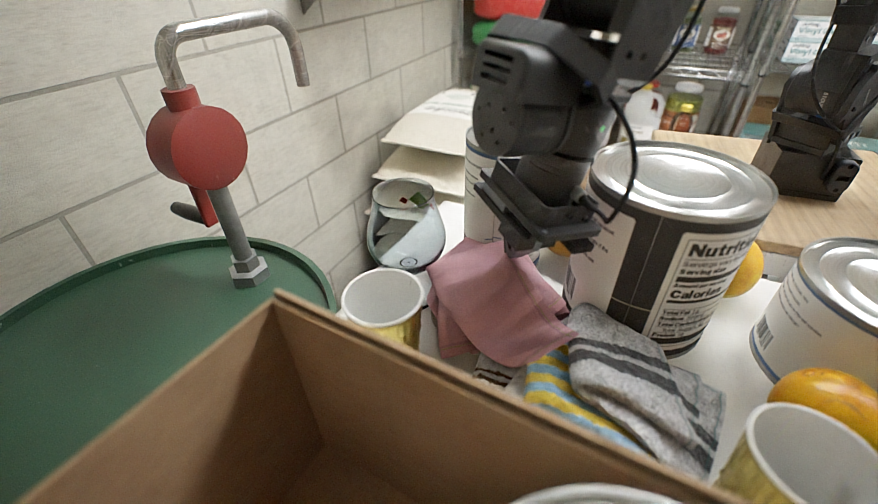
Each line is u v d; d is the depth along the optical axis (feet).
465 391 0.642
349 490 1.061
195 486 0.773
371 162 5.268
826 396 1.007
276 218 4.037
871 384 1.072
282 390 0.924
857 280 1.173
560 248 1.716
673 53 1.056
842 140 1.727
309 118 4.089
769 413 0.923
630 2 0.788
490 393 0.627
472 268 1.369
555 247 1.729
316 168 4.369
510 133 0.887
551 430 0.588
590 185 1.291
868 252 1.275
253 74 3.391
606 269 1.285
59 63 2.275
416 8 5.285
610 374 1.085
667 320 1.268
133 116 2.673
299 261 2.556
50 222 2.424
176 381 0.673
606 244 1.250
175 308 2.285
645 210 1.104
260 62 3.421
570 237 1.101
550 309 1.341
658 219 1.092
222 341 0.735
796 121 1.839
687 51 6.202
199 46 2.938
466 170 1.577
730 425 1.194
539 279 1.390
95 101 2.469
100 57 2.435
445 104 5.089
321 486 1.070
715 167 1.289
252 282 2.394
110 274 2.539
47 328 2.183
